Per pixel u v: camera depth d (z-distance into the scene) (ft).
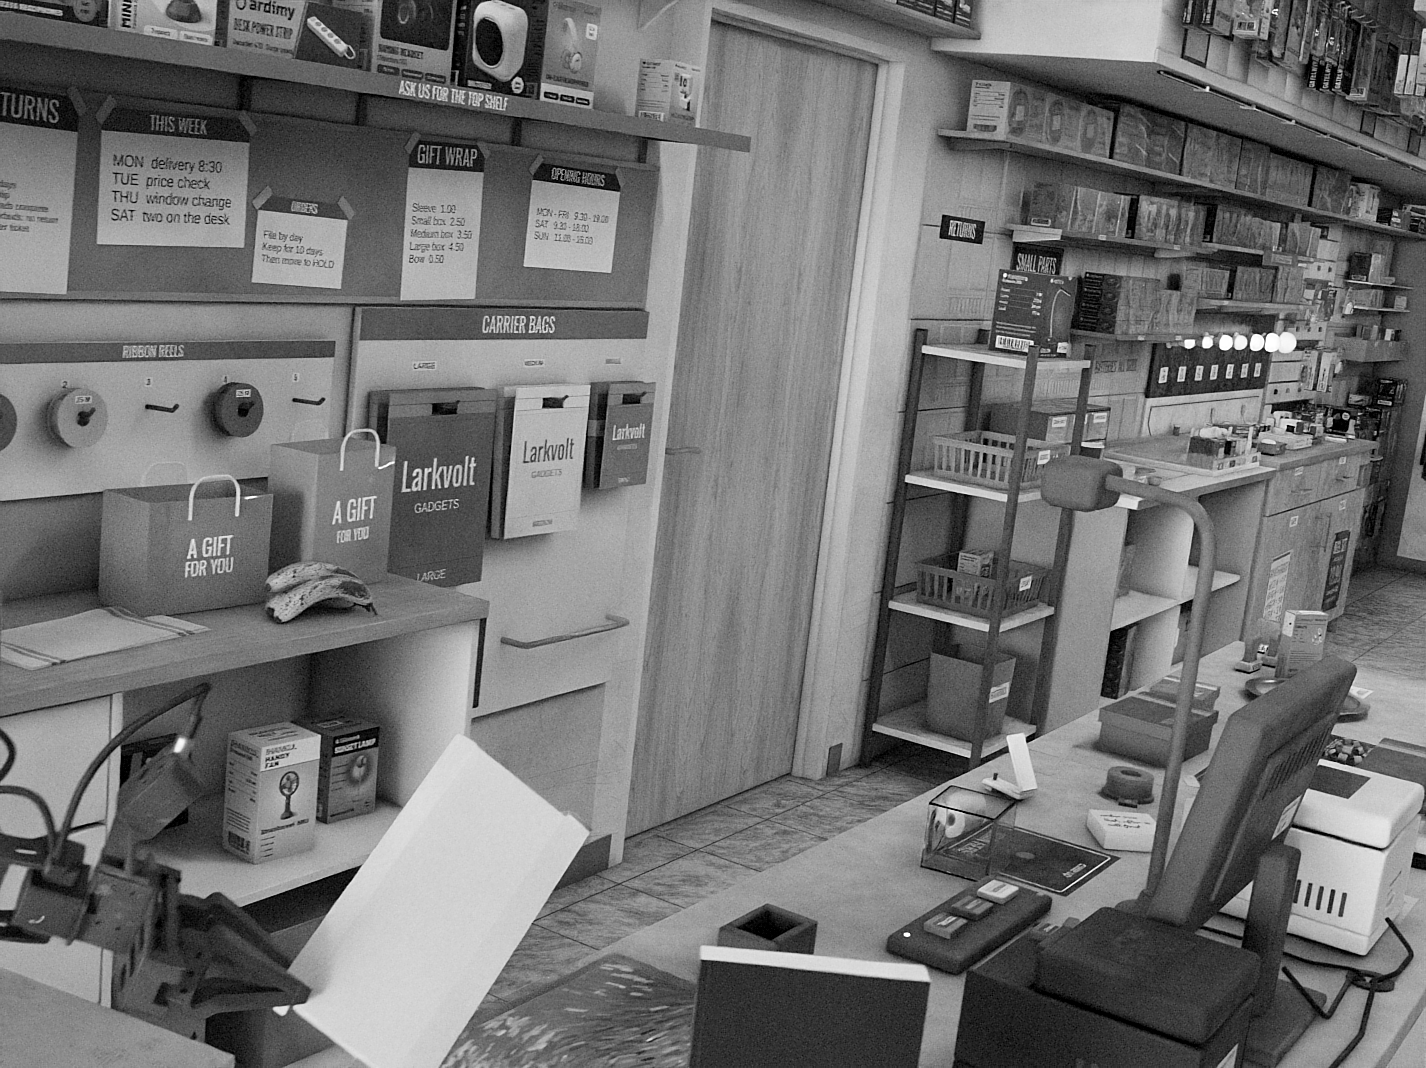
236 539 9.057
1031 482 16.672
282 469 9.536
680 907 13.342
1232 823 4.826
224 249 9.497
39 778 7.590
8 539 8.702
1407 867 6.251
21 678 7.537
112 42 7.772
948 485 16.501
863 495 16.385
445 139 10.766
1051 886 6.266
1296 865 5.222
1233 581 21.341
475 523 11.351
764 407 15.095
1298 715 4.988
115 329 9.045
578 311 12.141
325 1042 9.910
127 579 8.728
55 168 8.511
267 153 9.616
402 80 9.319
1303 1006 5.349
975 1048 4.647
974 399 17.783
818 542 16.366
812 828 15.389
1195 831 4.805
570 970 12.047
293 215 9.857
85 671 7.743
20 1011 4.991
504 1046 4.456
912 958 5.496
